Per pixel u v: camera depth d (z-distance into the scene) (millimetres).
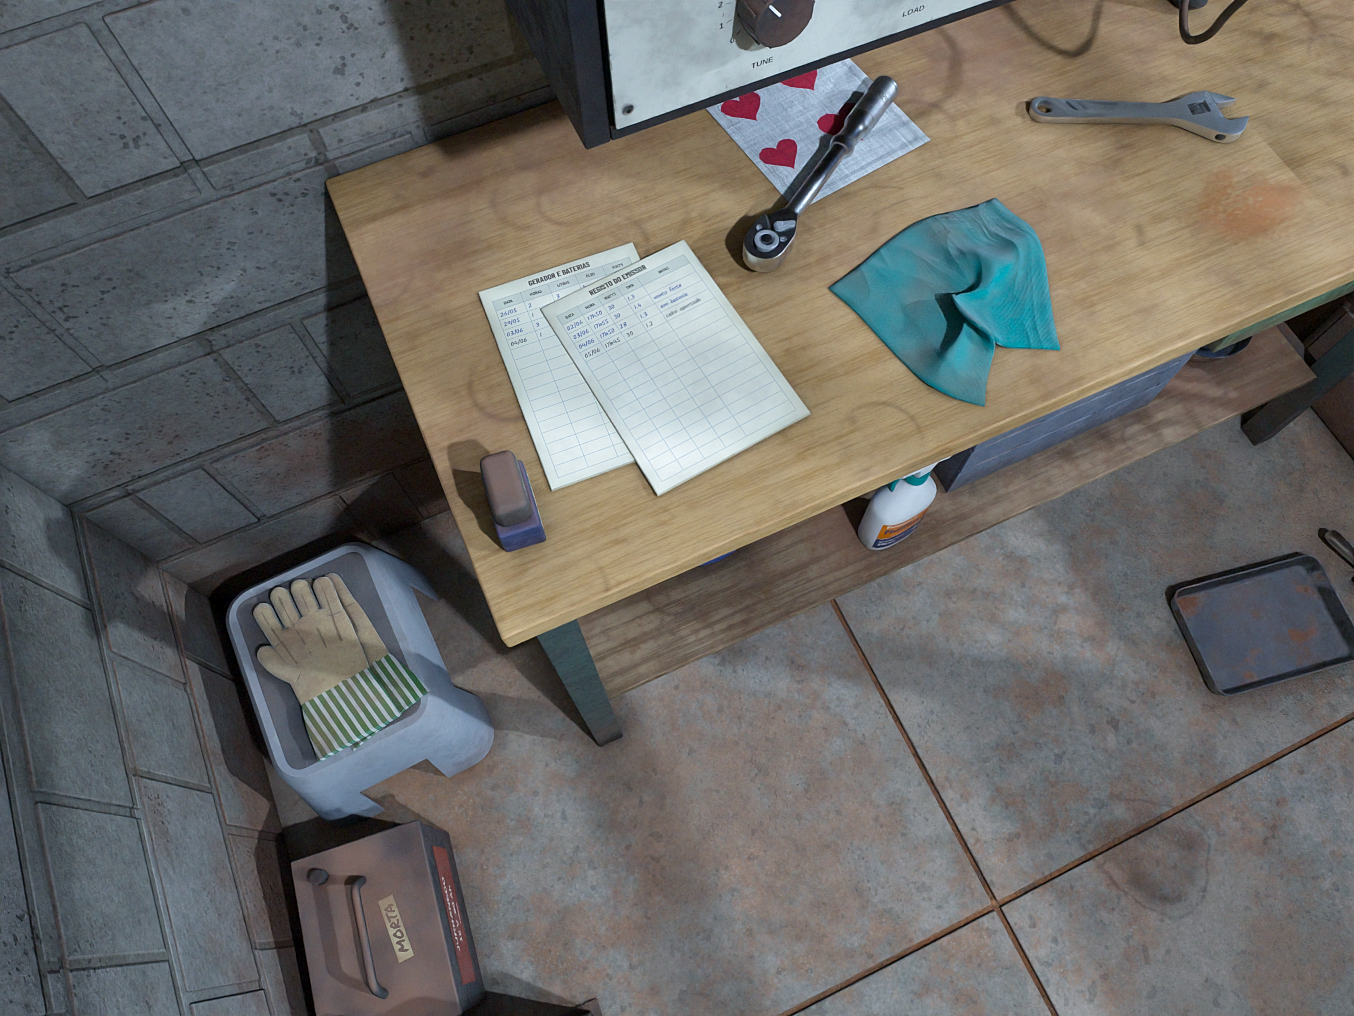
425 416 802
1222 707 1467
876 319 832
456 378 817
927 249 861
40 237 831
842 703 1479
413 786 1438
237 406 1141
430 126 912
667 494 771
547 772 1444
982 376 807
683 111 609
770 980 1328
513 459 708
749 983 1326
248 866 1244
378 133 890
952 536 1363
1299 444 1643
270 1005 1147
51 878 836
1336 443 1643
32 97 723
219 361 1062
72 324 927
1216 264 853
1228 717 1461
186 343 1016
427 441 793
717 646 1305
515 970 1337
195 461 1198
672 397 800
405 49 826
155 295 941
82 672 1032
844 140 879
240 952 1124
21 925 771
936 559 1570
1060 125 920
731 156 909
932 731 1460
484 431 796
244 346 1058
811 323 834
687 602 1330
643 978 1331
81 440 1075
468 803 1427
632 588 754
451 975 1176
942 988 1320
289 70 796
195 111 791
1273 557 1563
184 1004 957
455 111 911
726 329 826
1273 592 1536
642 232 875
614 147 916
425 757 1342
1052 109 919
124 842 974
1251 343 1484
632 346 821
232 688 1445
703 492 771
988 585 1551
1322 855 1380
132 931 921
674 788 1432
